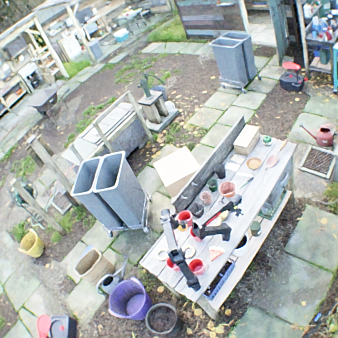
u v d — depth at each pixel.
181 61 6.073
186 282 1.795
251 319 2.302
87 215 3.820
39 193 4.519
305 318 2.124
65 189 3.671
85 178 3.138
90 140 3.868
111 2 9.738
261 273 2.578
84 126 5.447
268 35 5.858
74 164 3.680
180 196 2.217
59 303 2.985
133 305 2.745
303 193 2.989
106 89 6.303
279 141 2.508
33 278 3.346
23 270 3.488
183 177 3.314
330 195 2.857
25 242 3.617
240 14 5.389
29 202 3.169
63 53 8.558
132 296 2.815
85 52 9.197
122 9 10.248
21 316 2.971
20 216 4.292
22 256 3.674
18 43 7.378
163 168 3.504
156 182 3.826
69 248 3.522
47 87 8.070
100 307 2.828
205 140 4.070
